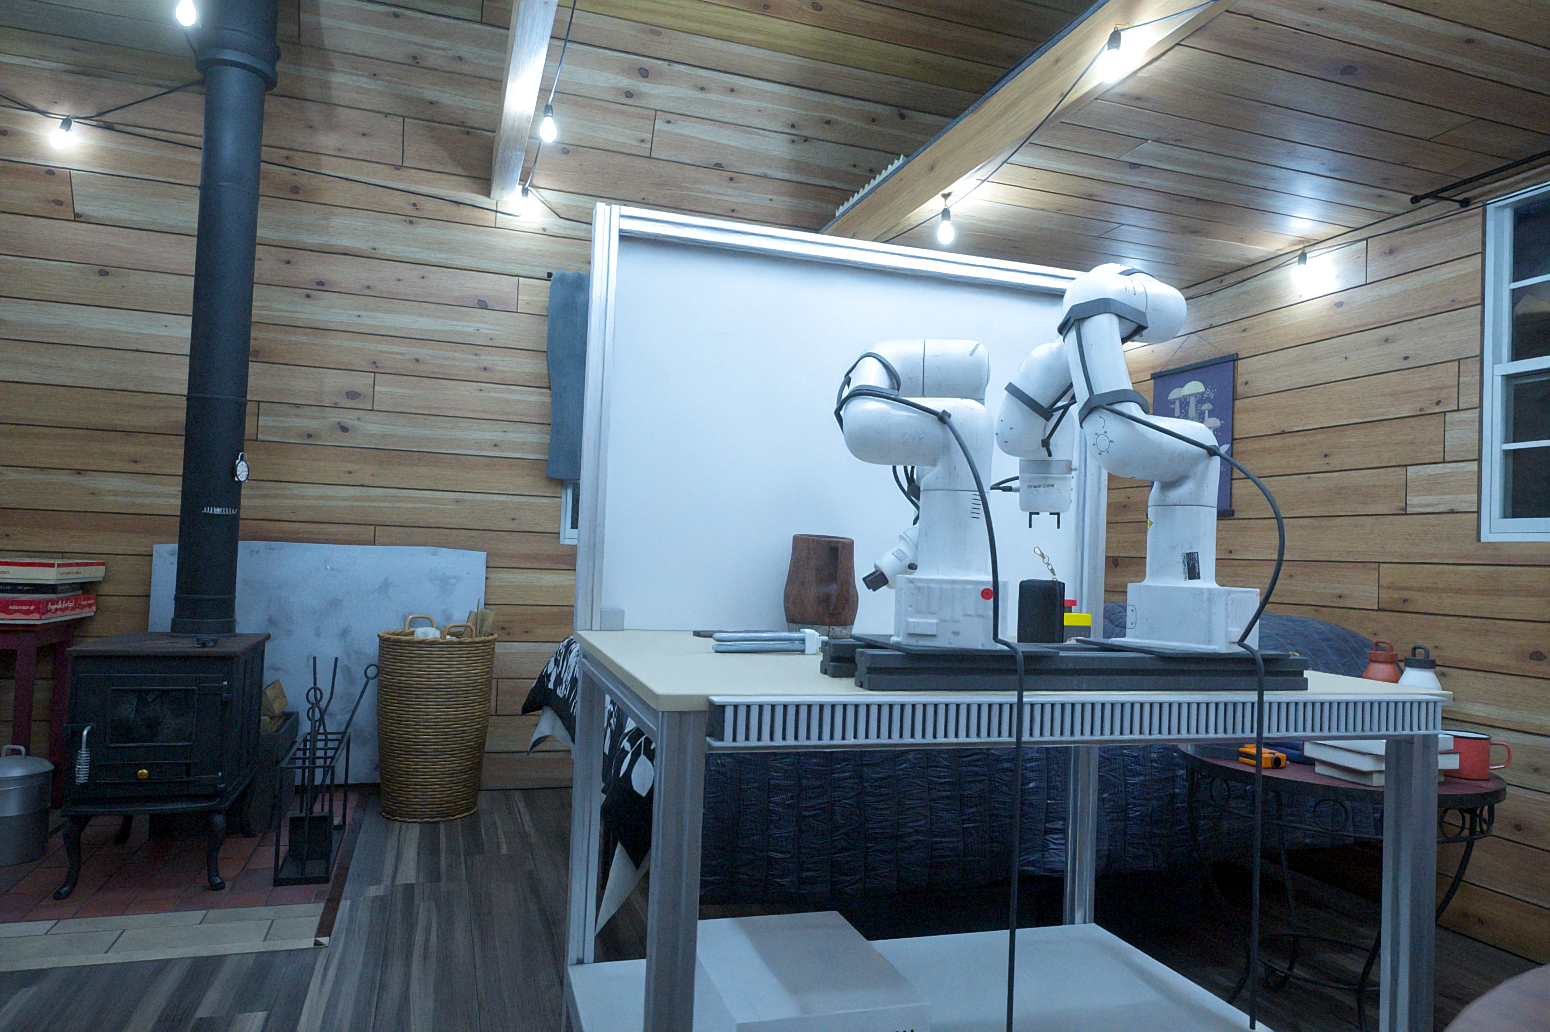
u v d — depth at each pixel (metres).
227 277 2.862
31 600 2.932
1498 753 2.559
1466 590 2.659
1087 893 1.938
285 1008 1.947
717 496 1.787
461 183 3.609
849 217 3.531
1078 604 1.989
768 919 1.470
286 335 3.553
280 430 3.540
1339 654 2.593
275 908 2.436
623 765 1.913
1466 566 2.662
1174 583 1.221
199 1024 1.869
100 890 2.508
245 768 2.830
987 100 2.644
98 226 3.376
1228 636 1.168
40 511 3.307
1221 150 2.517
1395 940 1.285
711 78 3.666
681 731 0.997
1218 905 2.779
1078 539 2.000
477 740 3.373
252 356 3.517
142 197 3.372
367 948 2.249
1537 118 2.276
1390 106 2.249
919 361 1.310
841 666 1.158
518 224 3.725
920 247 3.391
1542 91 2.151
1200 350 3.644
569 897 1.659
